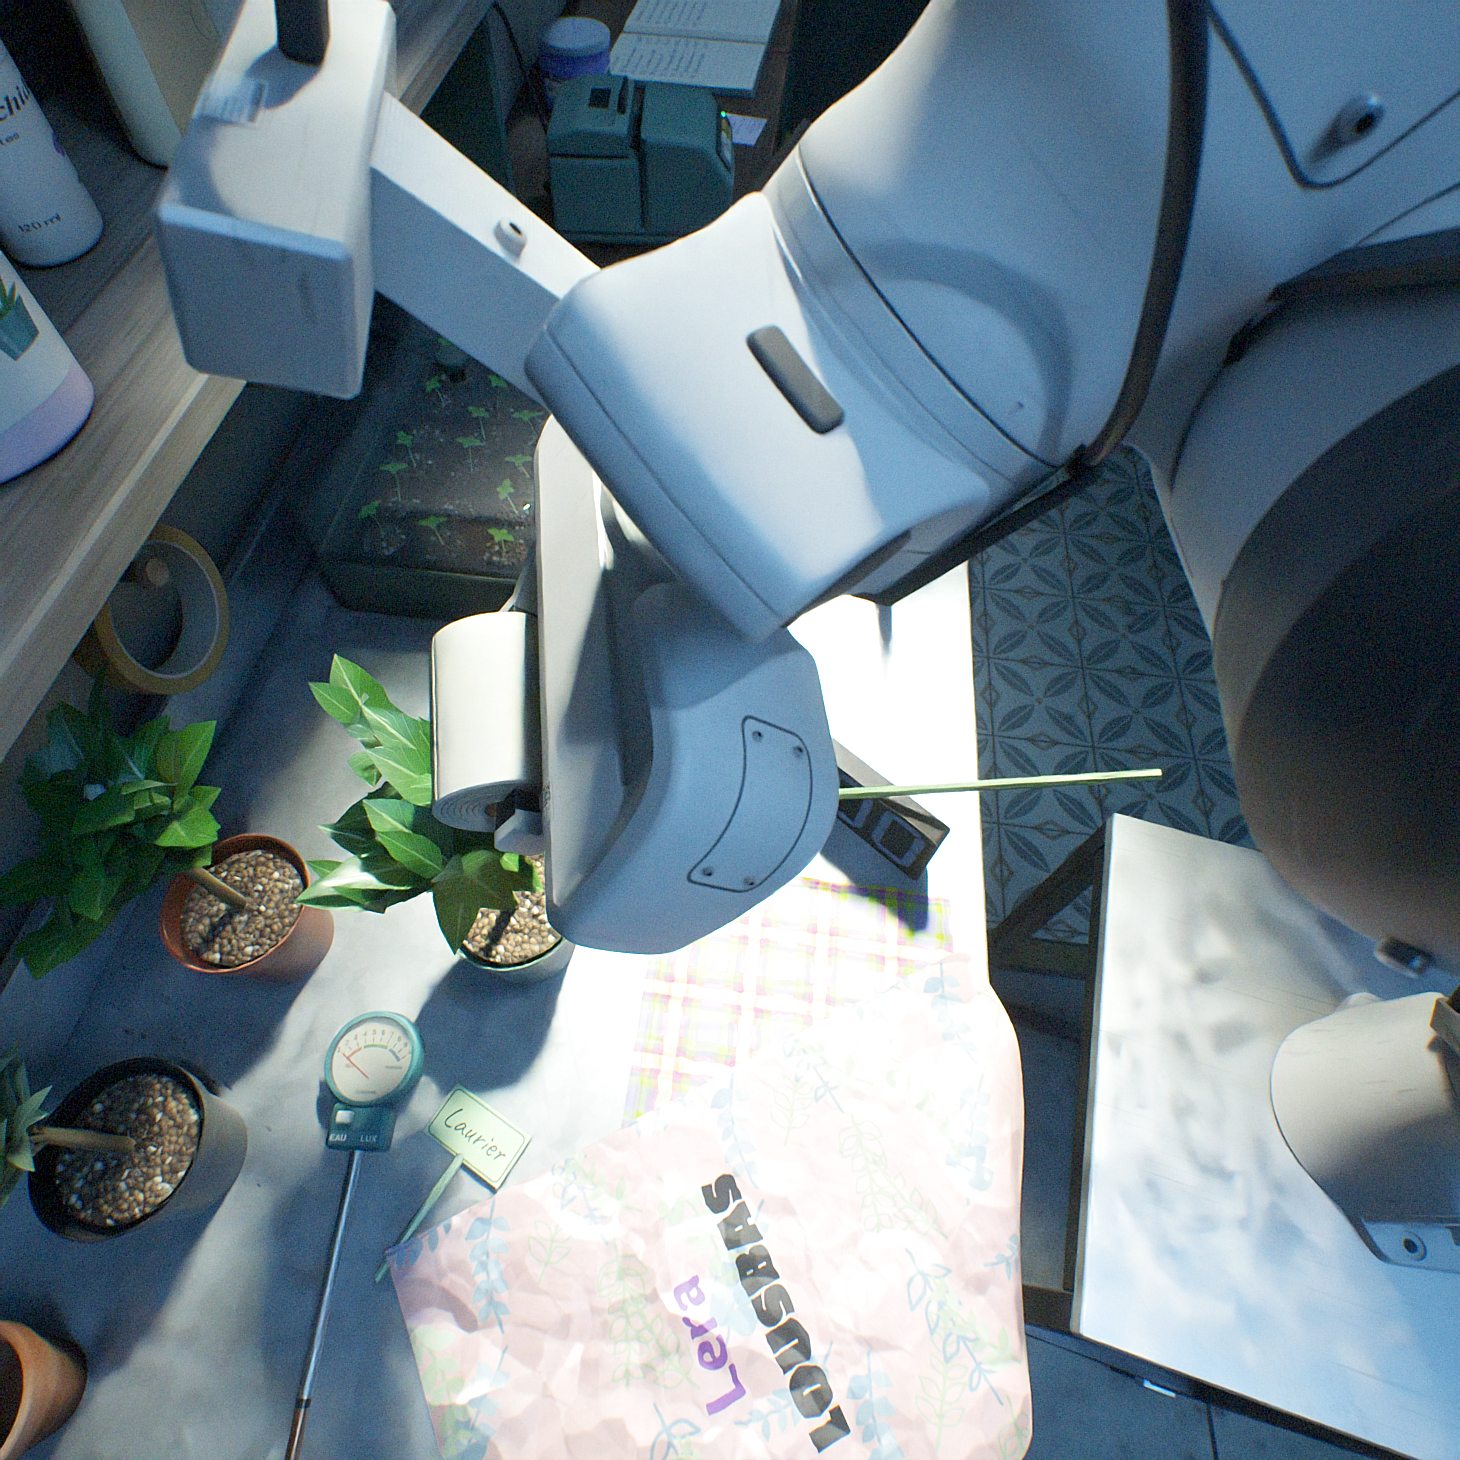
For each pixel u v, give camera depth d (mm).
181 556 517
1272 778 114
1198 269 132
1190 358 156
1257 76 112
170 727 598
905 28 1598
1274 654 108
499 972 494
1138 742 1656
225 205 110
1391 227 137
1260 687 111
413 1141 508
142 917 581
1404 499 94
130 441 300
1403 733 95
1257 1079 612
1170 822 1565
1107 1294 544
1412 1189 517
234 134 120
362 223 124
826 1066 527
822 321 149
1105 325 141
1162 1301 542
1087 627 1807
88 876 383
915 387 149
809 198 149
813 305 149
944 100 134
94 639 457
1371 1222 552
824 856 604
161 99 375
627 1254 475
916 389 149
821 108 1729
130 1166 438
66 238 352
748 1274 470
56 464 294
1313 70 111
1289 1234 561
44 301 345
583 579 243
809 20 1608
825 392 143
